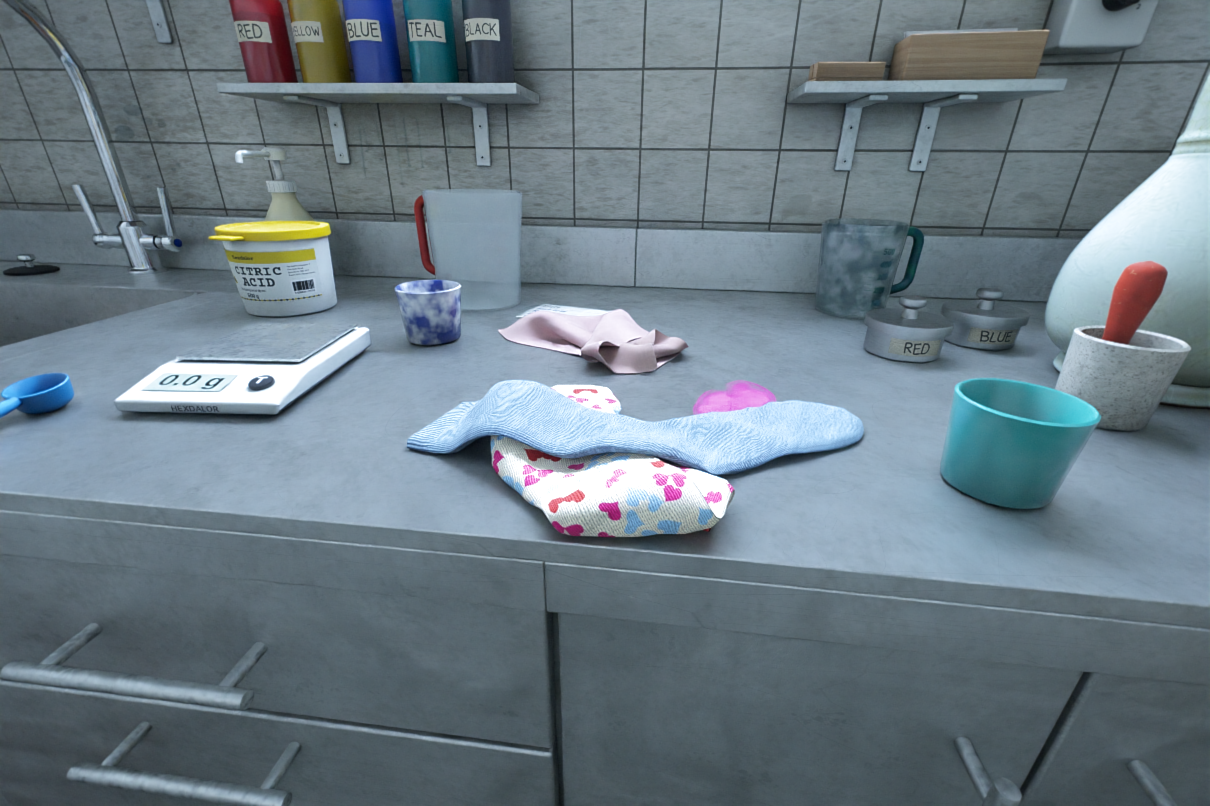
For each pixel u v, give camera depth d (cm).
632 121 77.0
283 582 31.6
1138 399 38.7
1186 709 29.2
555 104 77.4
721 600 27.9
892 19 68.6
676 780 37.4
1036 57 61.1
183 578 35.2
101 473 33.3
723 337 61.0
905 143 73.9
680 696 33.9
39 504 31.4
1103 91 68.9
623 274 84.4
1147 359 37.5
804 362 53.5
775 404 42.0
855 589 26.5
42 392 39.6
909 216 77.6
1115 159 71.7
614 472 28.9
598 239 82.7
